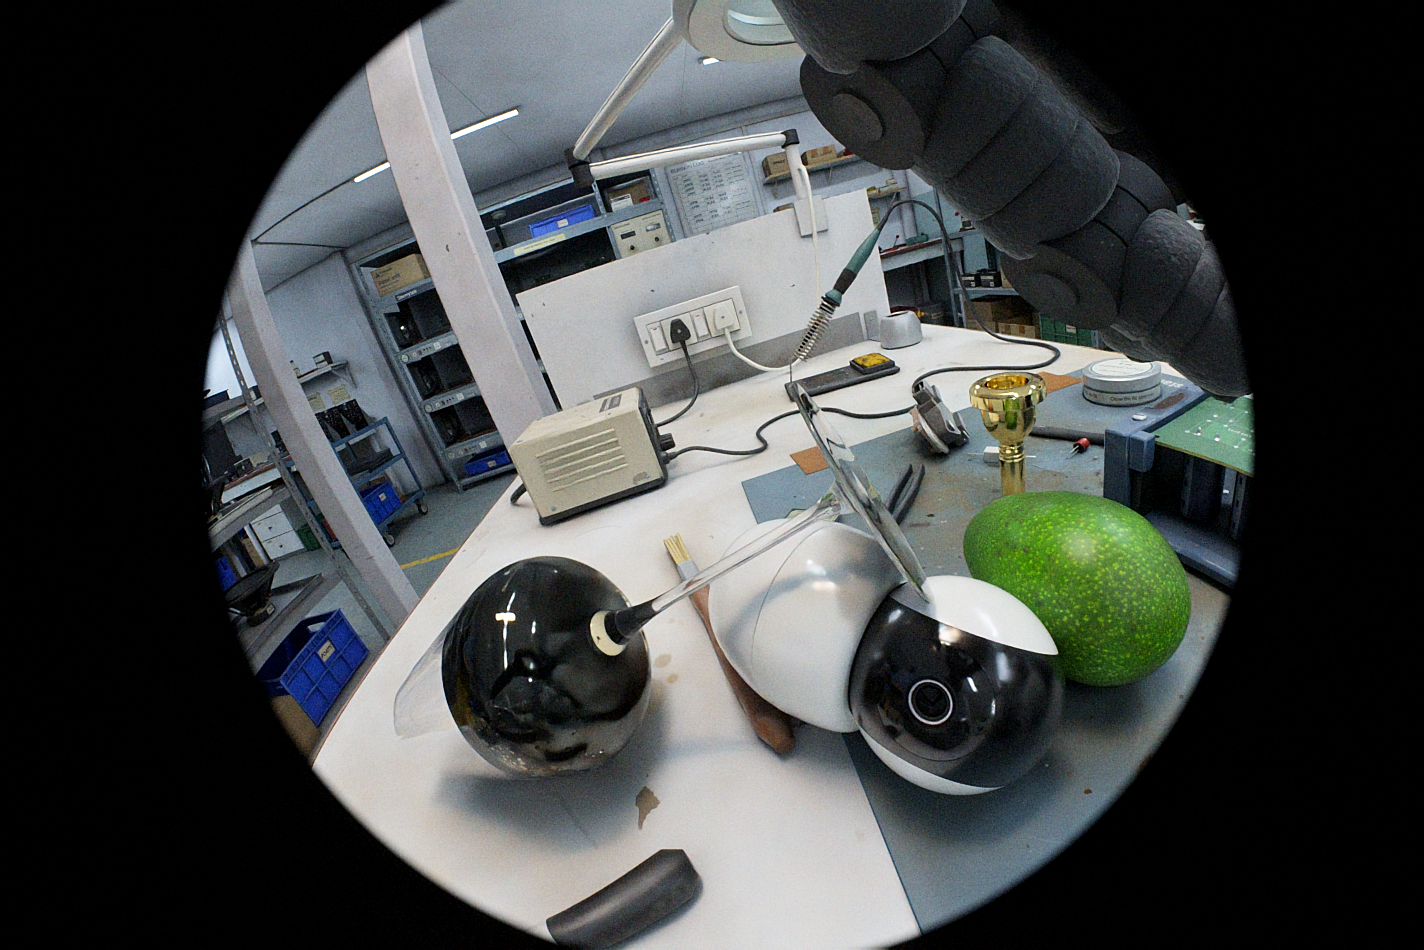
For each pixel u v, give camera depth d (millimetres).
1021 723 110
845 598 147
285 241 2734
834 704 144
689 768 180
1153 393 327
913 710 120
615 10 1799
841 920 114
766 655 155
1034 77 52
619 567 349
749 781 168
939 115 56
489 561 425
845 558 159
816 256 746
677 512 408
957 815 132
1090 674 134
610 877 144
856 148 73
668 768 183
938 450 355
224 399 1195
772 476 415
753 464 459
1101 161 54
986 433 371
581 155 575
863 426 467
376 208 3020
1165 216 54
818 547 165
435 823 176
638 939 120
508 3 1476
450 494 3842
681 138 3643
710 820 157
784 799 158
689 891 127
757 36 295
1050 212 58
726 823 155
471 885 144
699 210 3848
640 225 3324
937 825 131
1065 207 57
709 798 166
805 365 801
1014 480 254
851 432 462
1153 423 201
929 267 4091
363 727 246
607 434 441
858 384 606
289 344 3703
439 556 2604
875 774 155
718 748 186
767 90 3355
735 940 115
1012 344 576
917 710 120
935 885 114
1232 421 180
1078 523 146
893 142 64
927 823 133
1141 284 57
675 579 312
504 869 152
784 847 141
